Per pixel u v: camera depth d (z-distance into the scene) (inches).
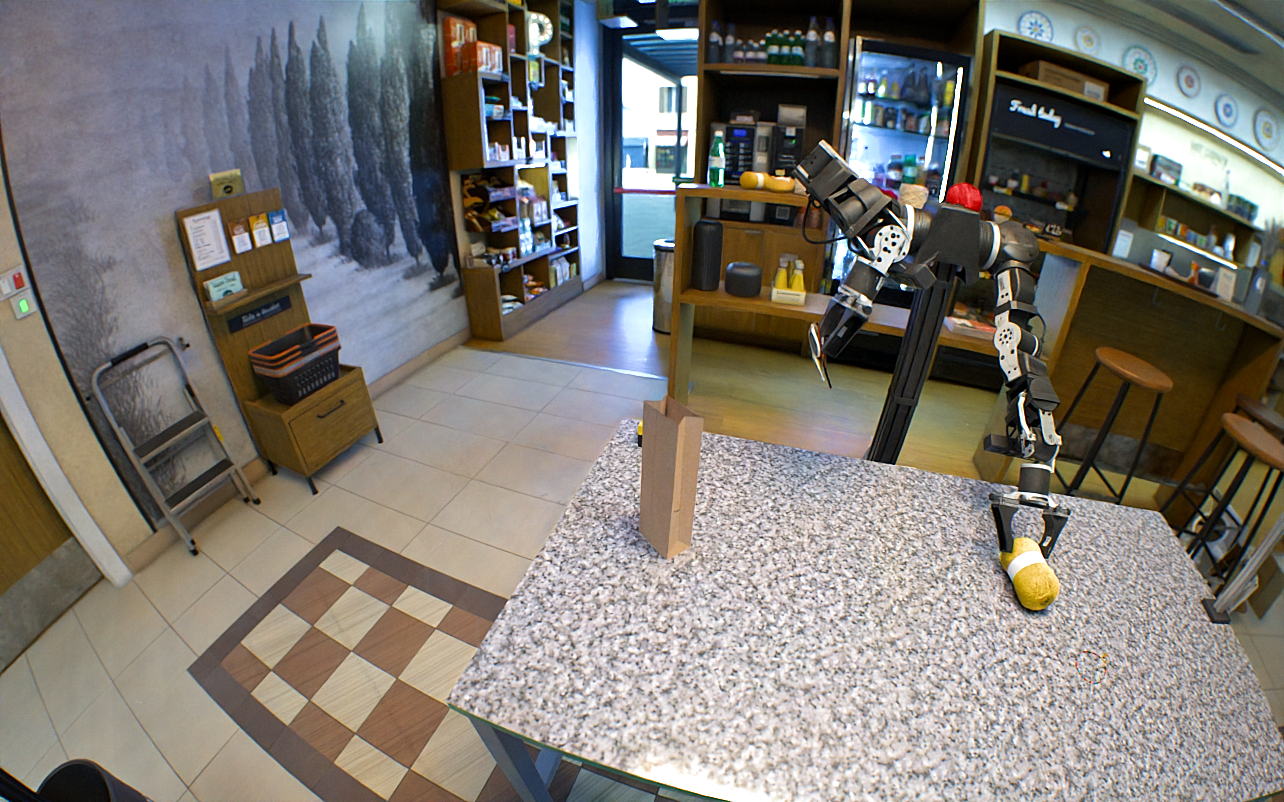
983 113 77.79
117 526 50.02
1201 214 75.12
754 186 68.00
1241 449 81.18
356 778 36.23
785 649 22.91
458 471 80.38
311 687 44.09
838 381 111.57
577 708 20.32
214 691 40.83
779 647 23.03
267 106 60.18
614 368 116.43
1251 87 46.11
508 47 100.37
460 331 129.54
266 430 69.69
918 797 15.42
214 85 49.73
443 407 99.85
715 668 22.15
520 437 89.79
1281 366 66.30
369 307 96.65
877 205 24.89
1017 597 24.12
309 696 43.08
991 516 30.74
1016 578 23.97
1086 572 24.88
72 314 39.70
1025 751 15.97
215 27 45.19
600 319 148.03
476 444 87.66
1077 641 20.52
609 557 28.78
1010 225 29.54
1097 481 74.52
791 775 17.19
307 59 63.51
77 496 43.15
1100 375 63.31
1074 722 16.43
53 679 33.75
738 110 103.60
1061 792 13.65
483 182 120.36
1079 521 29.31
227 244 59.49
